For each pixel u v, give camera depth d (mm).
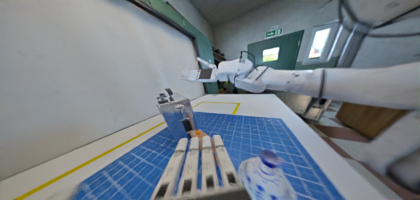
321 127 1104
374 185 536
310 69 1849
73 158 231
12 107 196
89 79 292
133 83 395
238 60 276
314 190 121
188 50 714
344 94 146
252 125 293
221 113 423
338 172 141
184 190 66
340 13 167
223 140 237
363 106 891
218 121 344
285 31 1743
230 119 350
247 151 195
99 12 301
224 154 102
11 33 195
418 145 100
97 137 310
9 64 193
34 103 217
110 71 329
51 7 231
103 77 317
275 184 102
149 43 451
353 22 1387
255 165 123
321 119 1274
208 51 1156
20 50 202
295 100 1183
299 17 1588
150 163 190
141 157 209
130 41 380
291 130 251
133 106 398
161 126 355
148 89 456
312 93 180
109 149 251
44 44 227
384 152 123
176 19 664
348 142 851
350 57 1519
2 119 188
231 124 313
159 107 185
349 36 1444
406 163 112
